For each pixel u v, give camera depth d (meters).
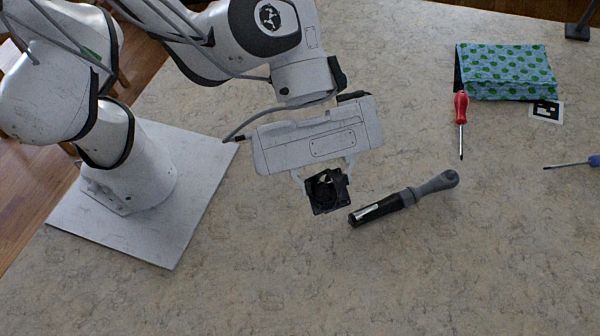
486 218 0.793
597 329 0.668
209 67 0.529
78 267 0.792
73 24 0.562
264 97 1.015
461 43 1.037
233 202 0.851
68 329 0.726
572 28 1.068
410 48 1.081
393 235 0.787
